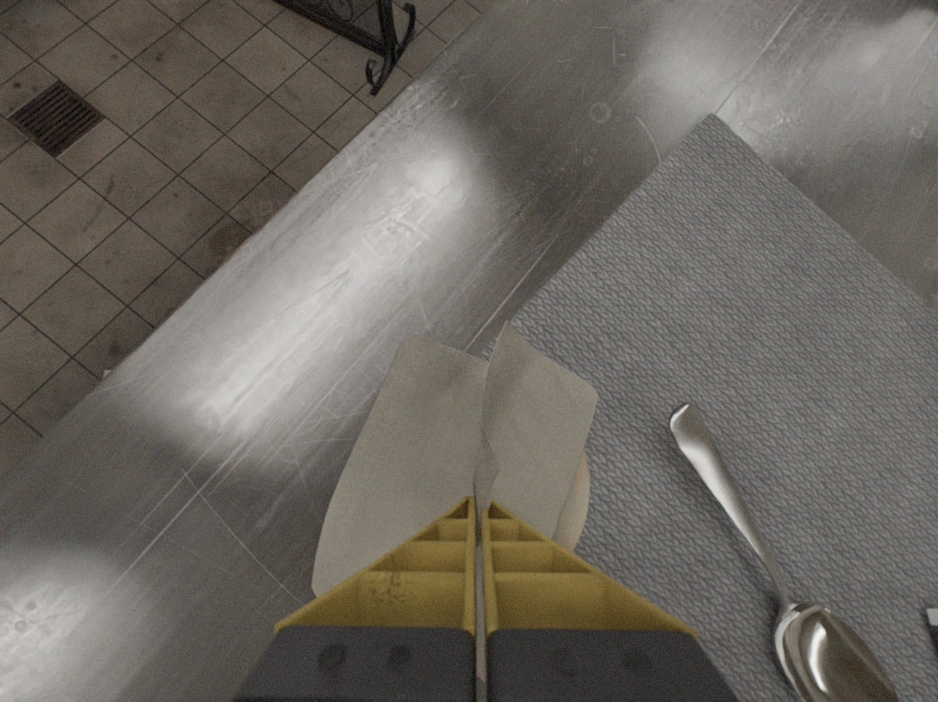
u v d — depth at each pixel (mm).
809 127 245
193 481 172
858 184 242
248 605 167
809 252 226
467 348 196
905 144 252
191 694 159
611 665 53
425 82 219
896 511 205
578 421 146
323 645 57
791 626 186
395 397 147
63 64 1041
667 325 208
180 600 164
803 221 229
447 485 144
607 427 195
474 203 210
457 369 152
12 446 878
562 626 75
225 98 1077
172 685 159
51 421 896
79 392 912
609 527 186
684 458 196
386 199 205
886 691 172
